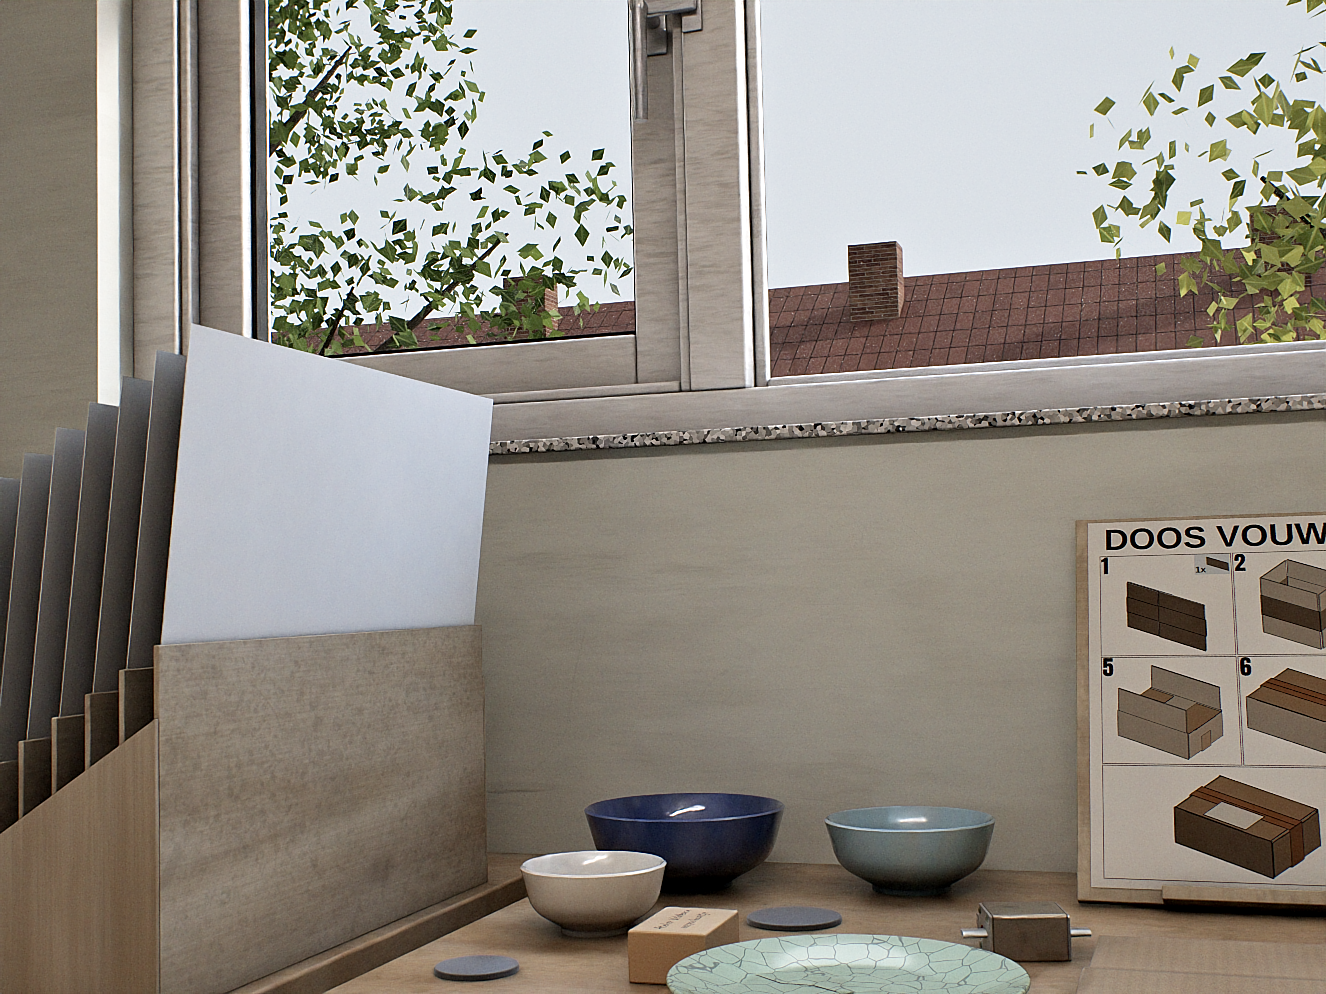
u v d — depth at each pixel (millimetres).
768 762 1390
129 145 1709
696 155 1499
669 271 1534
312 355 1055
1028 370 1388
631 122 1556
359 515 1129
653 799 1361
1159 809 1172
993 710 1329
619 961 1022
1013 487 1333
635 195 1549
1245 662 1204
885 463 1369
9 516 986
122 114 1700
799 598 1388
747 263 1491
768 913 1142
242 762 989
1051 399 1380
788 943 965
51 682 968
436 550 1246
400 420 1175
